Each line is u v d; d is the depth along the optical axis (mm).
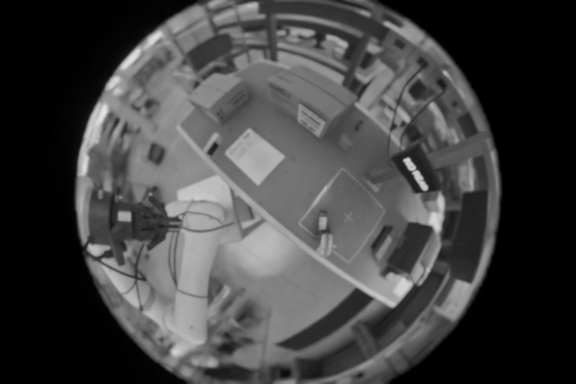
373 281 422
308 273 1262
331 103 327
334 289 1239
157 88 1616
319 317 1197
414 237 356
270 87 368
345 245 436
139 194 1325
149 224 140
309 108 346
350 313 1184
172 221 195
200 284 239
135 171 1364
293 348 1105
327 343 1121
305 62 1531
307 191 455
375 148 471
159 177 1349
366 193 452
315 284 1248
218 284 1056
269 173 460
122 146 1454
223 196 605
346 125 479
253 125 476
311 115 371
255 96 491
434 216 441
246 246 1286
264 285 1246
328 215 445
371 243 438
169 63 1862
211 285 969
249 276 1255
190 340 97
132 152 1410
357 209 447
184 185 1338
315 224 443
